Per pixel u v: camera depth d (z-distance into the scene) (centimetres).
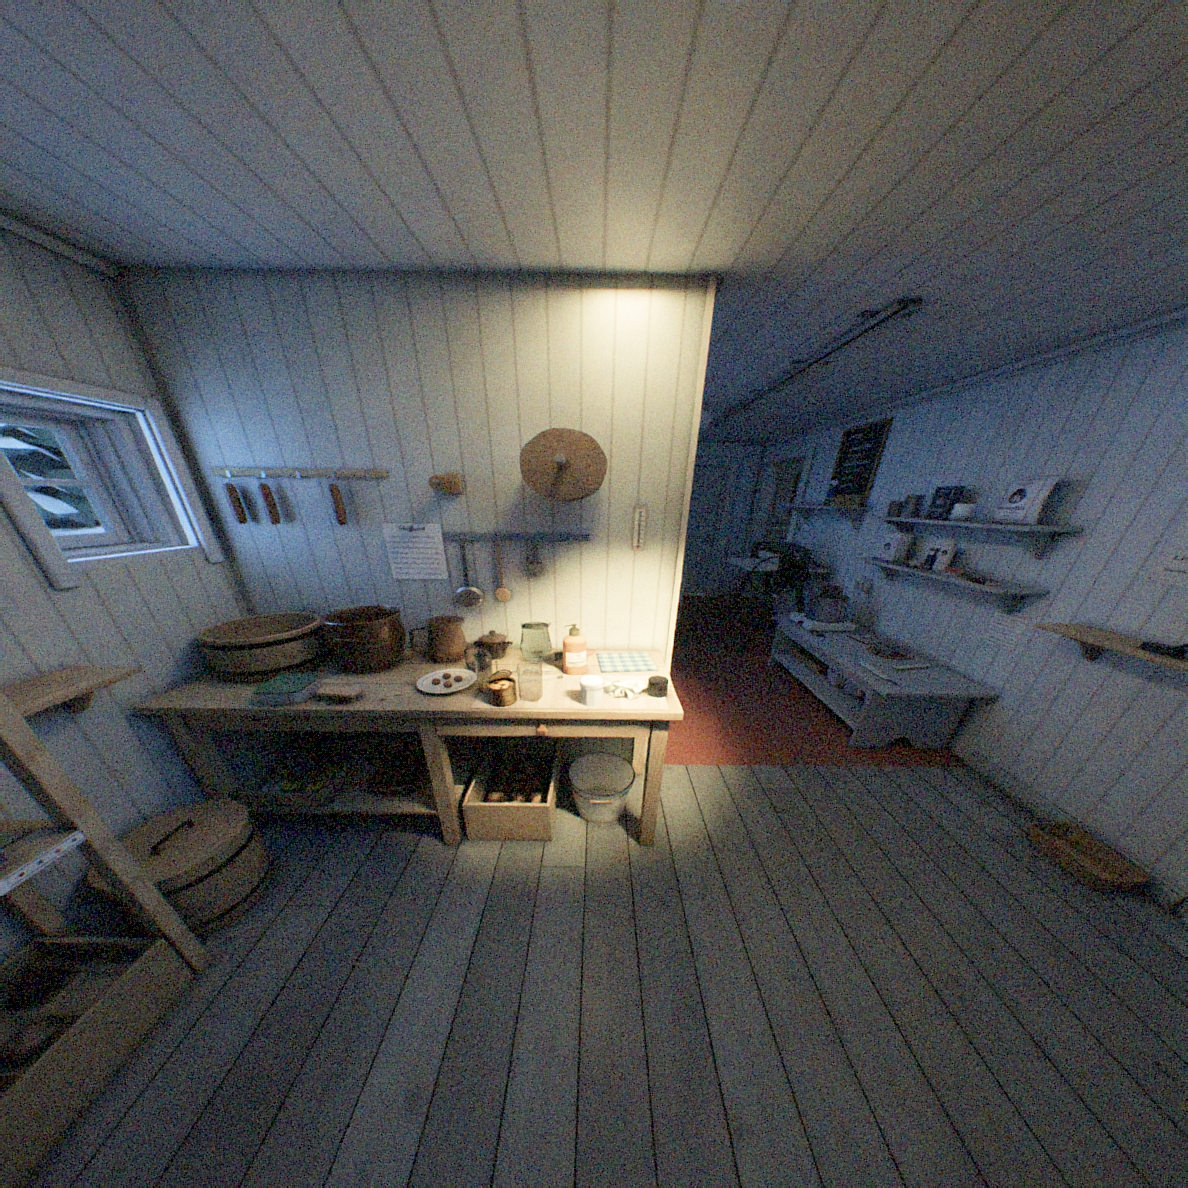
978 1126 80.2
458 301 110.6
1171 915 121.8
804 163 71.7
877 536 256.4
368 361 116.8
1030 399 166.9
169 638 124.6
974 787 175.2
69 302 99.6
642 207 83.1
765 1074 87.0
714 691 259.4
